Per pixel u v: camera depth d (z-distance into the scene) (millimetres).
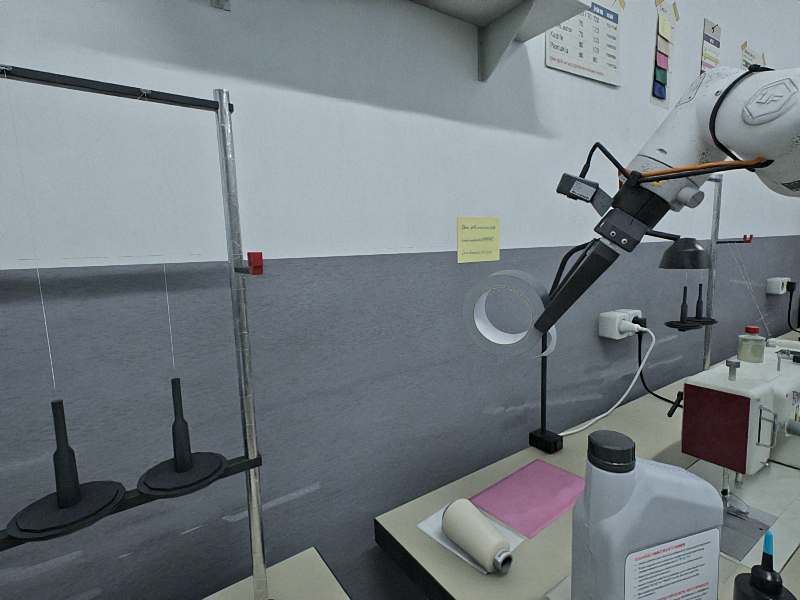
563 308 509
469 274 853
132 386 535
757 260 1792
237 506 625
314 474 692
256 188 599
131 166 514
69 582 518
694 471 825
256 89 588
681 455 885
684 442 703
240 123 580
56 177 476
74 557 518
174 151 538
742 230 1667
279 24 598
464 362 867
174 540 580
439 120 774
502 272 562
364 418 738
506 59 858
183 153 544
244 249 597
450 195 805
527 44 888
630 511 389
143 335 537
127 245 519
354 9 661
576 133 1012
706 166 406
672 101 1260
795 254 2077
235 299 466
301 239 644
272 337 631
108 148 500
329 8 638
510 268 922
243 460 488
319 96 640
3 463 474
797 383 706
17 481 482
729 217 1583
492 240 880
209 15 548
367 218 706
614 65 1068
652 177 442
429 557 617
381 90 700
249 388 482
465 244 837
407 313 772
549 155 963
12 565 487
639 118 1166
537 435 924
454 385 856
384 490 777
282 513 666
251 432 488
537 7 749
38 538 362
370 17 677
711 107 415
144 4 509
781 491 758
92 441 517
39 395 485
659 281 1320
